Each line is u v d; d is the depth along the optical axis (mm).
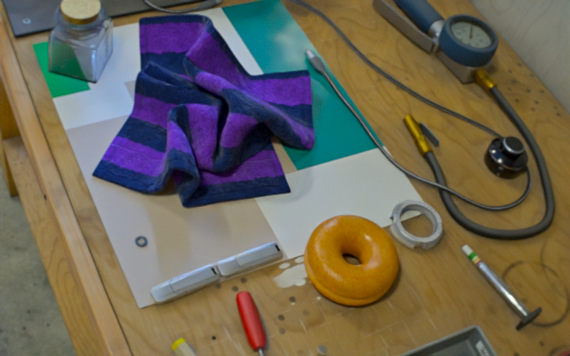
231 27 967
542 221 846
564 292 801
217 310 714
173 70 892
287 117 856
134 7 951
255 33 968
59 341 1587
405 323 742
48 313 1622
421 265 789
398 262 745
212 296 722
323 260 723
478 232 823
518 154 874
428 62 999
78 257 720
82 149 801
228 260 740
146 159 802
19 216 1762
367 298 726
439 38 975
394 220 809
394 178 857
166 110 832
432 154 875
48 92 844
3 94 1531
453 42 946
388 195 839
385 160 871
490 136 932
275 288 740
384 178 854
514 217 855
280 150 851
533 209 869
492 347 707
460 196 842
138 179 783
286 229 785
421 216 831
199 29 891
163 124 837
